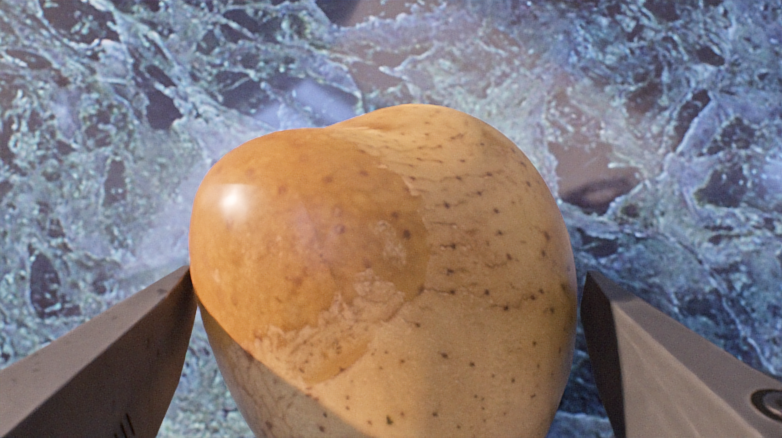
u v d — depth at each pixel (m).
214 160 0.166
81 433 0.088
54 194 0.165
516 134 0.166
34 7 0.171
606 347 0.113
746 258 0.162
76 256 0.163
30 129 0.167
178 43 0.169
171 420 0.159
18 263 0.163
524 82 0.167
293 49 0.169
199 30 0.170
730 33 0.168
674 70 0.167
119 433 0.098
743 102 0.166
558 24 0.169
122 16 0.170
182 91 0.168
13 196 0.165
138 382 0.103
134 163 0.166
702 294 0.161
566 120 0.166
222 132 0.167
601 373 0.116
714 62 0.167
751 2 0.169
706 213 0.163
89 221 0.164
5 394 0.081
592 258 0.162
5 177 0.166
